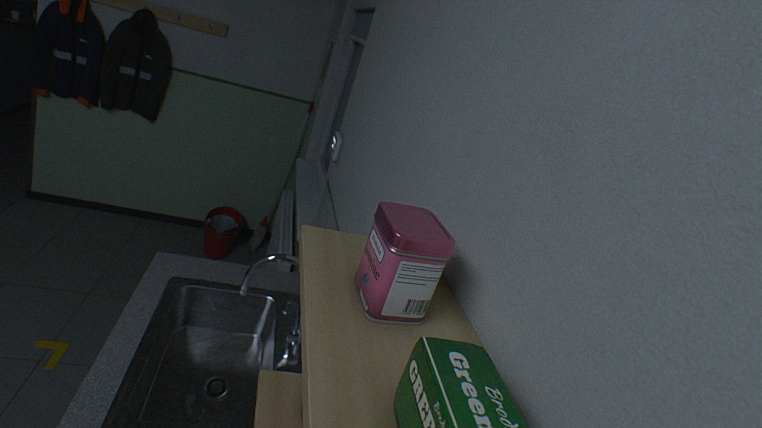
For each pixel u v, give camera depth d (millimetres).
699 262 253
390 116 970
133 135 2838
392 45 1106
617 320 296
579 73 392
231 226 2880
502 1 571
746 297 226
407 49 962
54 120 2734
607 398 290
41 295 2134
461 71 648
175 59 2711
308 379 334
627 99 332
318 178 2371
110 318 2119
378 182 941
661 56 311
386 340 402
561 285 354
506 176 468
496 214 469
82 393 913
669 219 277
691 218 263
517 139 464
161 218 3066
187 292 1331
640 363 274
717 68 269
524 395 366
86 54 2591
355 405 323
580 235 346
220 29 2671
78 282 2286
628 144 321
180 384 1164
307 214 1903
